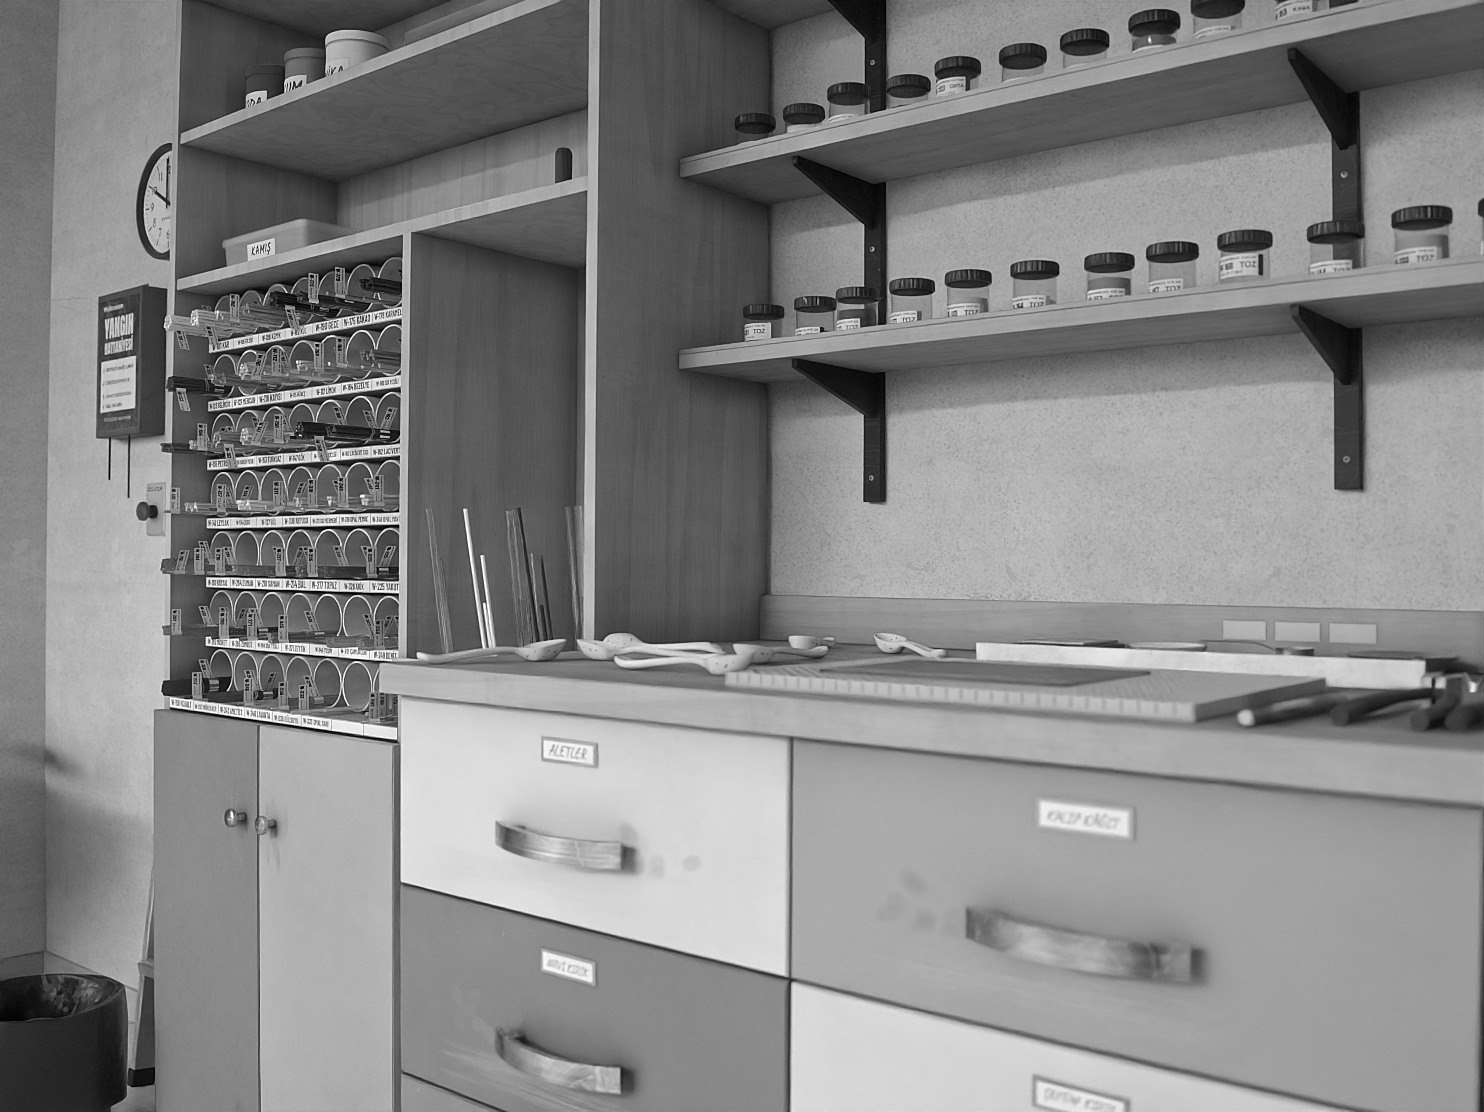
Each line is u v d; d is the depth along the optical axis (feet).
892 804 3.397
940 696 3.372
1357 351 4.566
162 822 7.295
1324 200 4.681
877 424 5.780
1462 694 3.334
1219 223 4.914
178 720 7.194
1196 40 4.330
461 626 6.312
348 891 6.226
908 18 5.755
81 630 10.377
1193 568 4.965
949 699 3.356
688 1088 3.808
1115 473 5.159
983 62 5.527
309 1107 6.418
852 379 5.669
